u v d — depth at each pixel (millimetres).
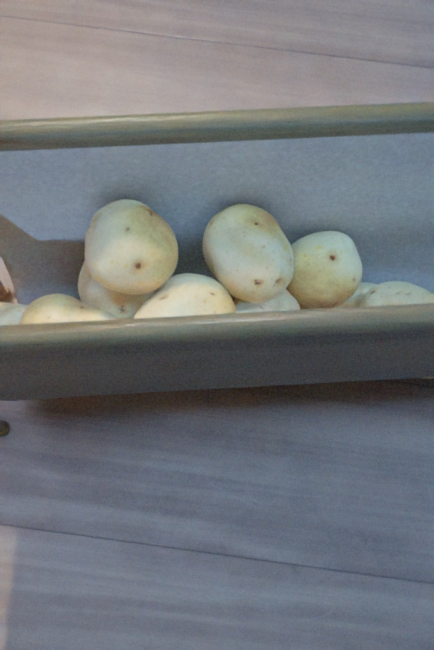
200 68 888
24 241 660
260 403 772
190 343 464
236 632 707
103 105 871
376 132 535
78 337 452
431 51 900
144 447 757
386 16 914
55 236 655
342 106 502
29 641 702
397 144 554
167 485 746
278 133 528
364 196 622
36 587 716
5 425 748
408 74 890
